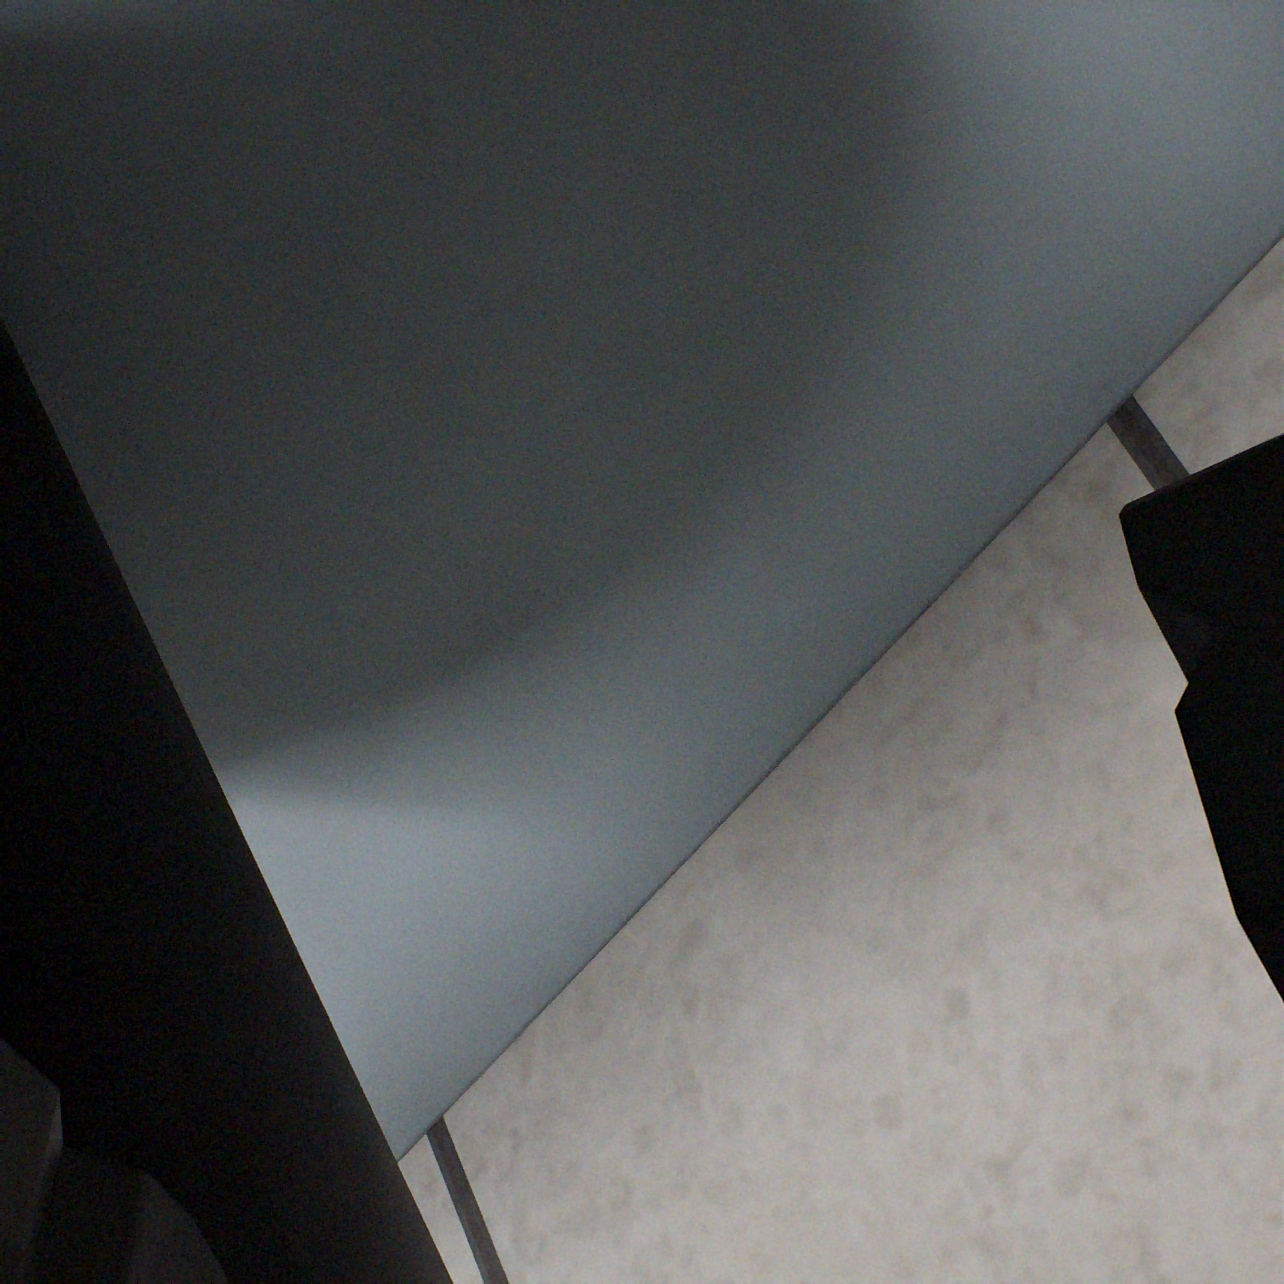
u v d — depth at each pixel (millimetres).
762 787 326
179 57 202
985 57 239
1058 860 290
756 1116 318
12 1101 75
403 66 212
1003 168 252
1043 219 261
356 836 297
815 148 239
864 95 236
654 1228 328
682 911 333
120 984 140
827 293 256
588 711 297
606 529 271
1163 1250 272
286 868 297
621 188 233
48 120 201
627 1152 334
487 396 247
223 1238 130
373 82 212
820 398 269
